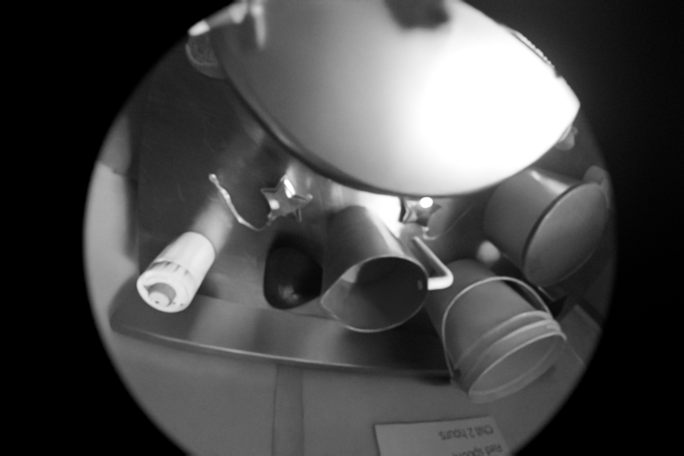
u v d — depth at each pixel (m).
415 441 0.330
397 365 0.429
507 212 0.406
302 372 0.372
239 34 0.070
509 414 0.443
